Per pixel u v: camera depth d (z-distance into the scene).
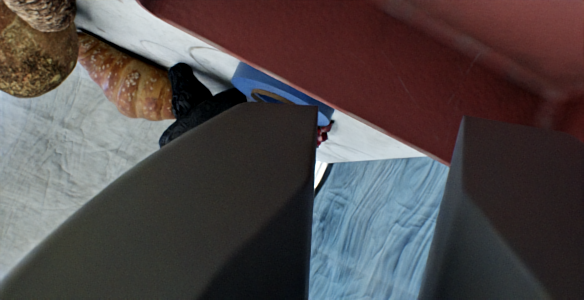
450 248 0.061
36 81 0.392
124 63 0.487
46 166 1.227
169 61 0.462
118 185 0.058
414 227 0.741
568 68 0.170
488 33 0.171
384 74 0.176
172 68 0.439
